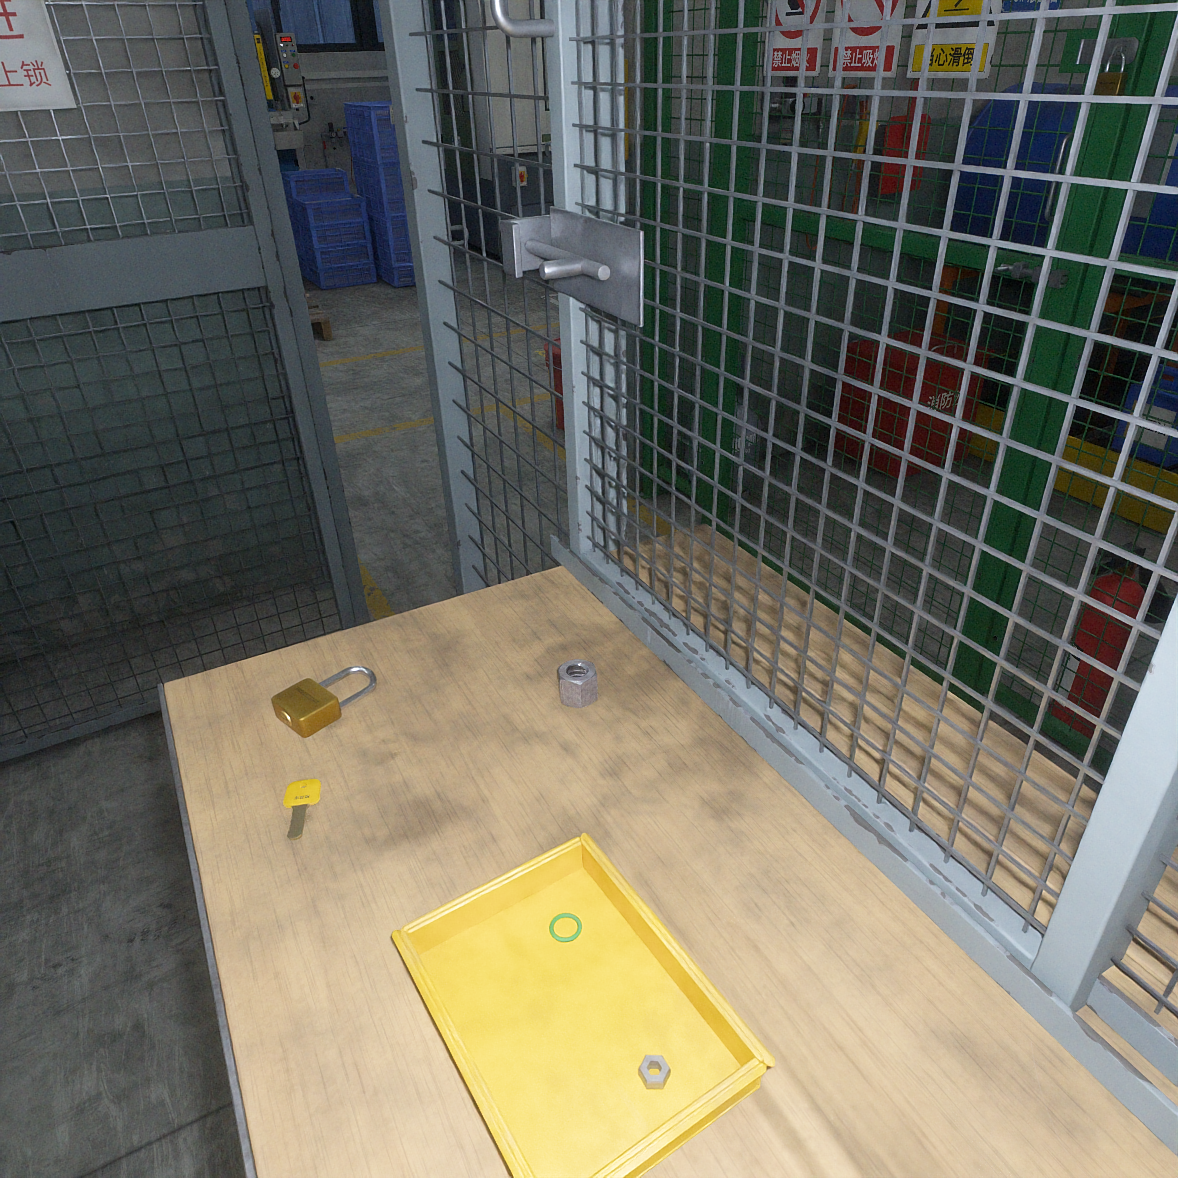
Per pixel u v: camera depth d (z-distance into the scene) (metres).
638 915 0.452
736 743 0.593
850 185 3.006
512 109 0.758
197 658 2.361
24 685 2.280
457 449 1.156
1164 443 2.754
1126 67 1.369
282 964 0.458
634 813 0.541
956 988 0.436
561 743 0.598
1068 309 1.559
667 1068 0.396
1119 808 0.354
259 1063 0.413
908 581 2.600
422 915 0.454
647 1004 0.430
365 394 4.169
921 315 3.460
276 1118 0.392
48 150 1.920
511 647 0.695
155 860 1.768
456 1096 0.398
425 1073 0.407
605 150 0.647
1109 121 1.413
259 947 0.467
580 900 0.483
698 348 0.542
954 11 1.613
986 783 0.555
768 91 0.426
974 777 0.560
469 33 6.023
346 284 6.118
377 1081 0.404
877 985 0.439
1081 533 0.343
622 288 0.580
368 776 0.575
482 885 0.467
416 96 0.940
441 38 6.585
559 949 0.457
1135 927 0.430
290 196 6.061
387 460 3.482
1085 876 0.378
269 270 1.815
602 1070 0.403
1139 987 0.434
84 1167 1.282
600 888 0.488
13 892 1.710
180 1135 1.316
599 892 0.488
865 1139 0.378
